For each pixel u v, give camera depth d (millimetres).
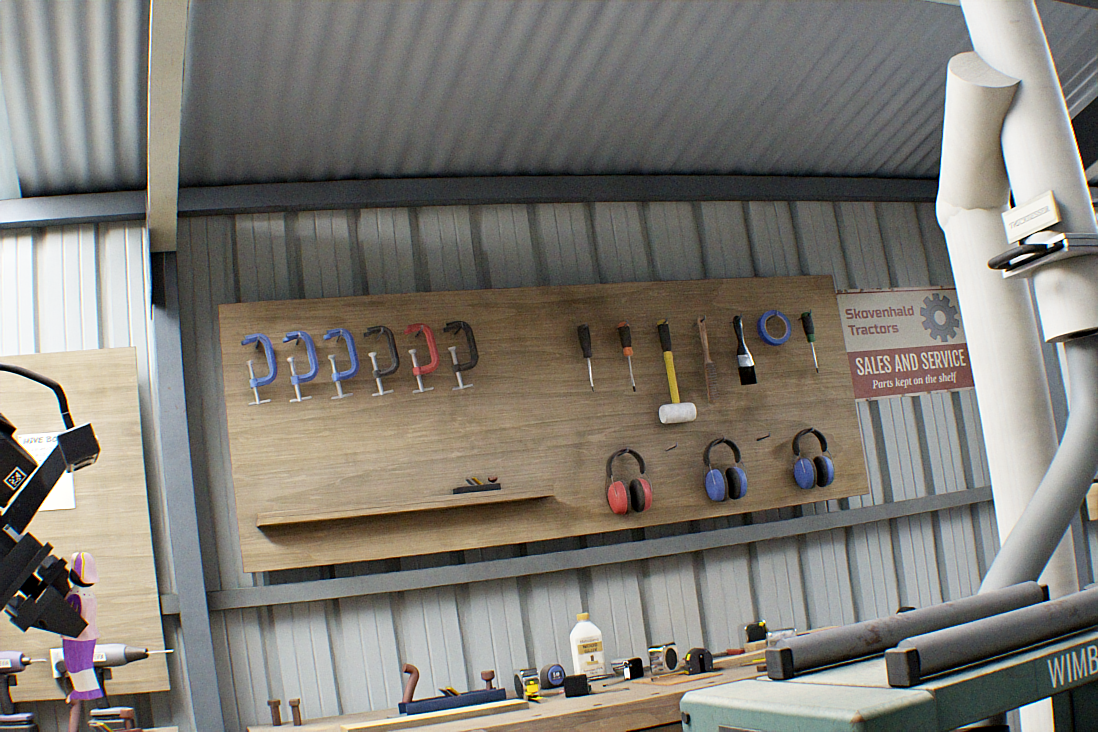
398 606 3217
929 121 3705
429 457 3209
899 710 717
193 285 3187
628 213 3688
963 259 1428
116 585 2868
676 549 3426
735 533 3501
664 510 3407
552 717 2514
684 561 3503
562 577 3368
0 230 3024
